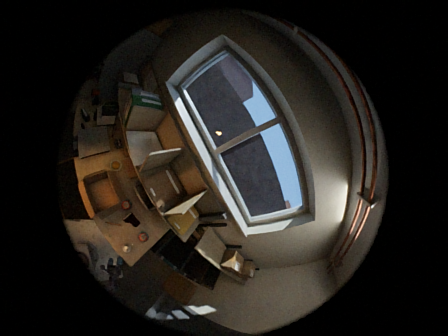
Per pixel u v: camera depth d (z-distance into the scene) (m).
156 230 0.646
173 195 0.528
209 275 0.903
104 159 0.421
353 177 0.213
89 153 0.280
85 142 0.240
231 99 2.937
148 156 0.312
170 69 0.379
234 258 0.582
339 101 0.150
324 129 0.249
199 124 0.573
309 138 0.296
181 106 0.502
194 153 0.542
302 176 0.444
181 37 0.226
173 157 0.539
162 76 0.418
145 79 0.436
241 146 3.477
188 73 0.446
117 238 0.339
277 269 0.674
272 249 0.598
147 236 0.545
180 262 0.671
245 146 3.421
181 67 0.367
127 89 0.356
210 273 0.934
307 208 0.482
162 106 0.445
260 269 0.784
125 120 0.334
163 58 0.345
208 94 3.132
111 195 0.422
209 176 0.534
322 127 0.250
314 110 0.241
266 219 0.635
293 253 0.535
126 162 0.590
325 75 0.127
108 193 0.404
